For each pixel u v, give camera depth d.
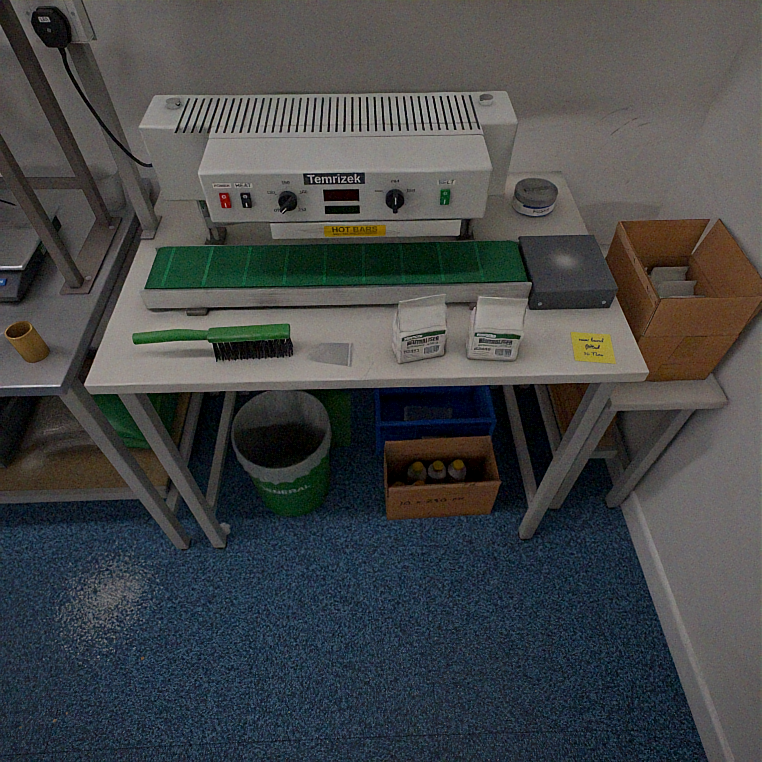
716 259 1.262
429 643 1.550
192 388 1.009
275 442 1.839
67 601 1.626
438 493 1.649
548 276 1.099
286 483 1.576
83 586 1.653
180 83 1.252
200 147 0.994
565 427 1.729
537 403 2.079
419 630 1.572
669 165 1.449
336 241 1.259
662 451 1.575
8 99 1.273
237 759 1.385
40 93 1.051
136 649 1.544
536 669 1.510
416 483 1.691
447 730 1.422
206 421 2.028
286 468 1.501
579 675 1.502
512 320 0.958
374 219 0.949
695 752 1.397
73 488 1.628
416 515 1.765
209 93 1.271
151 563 1.695
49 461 1.685
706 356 1.237
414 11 1.154
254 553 1.713
